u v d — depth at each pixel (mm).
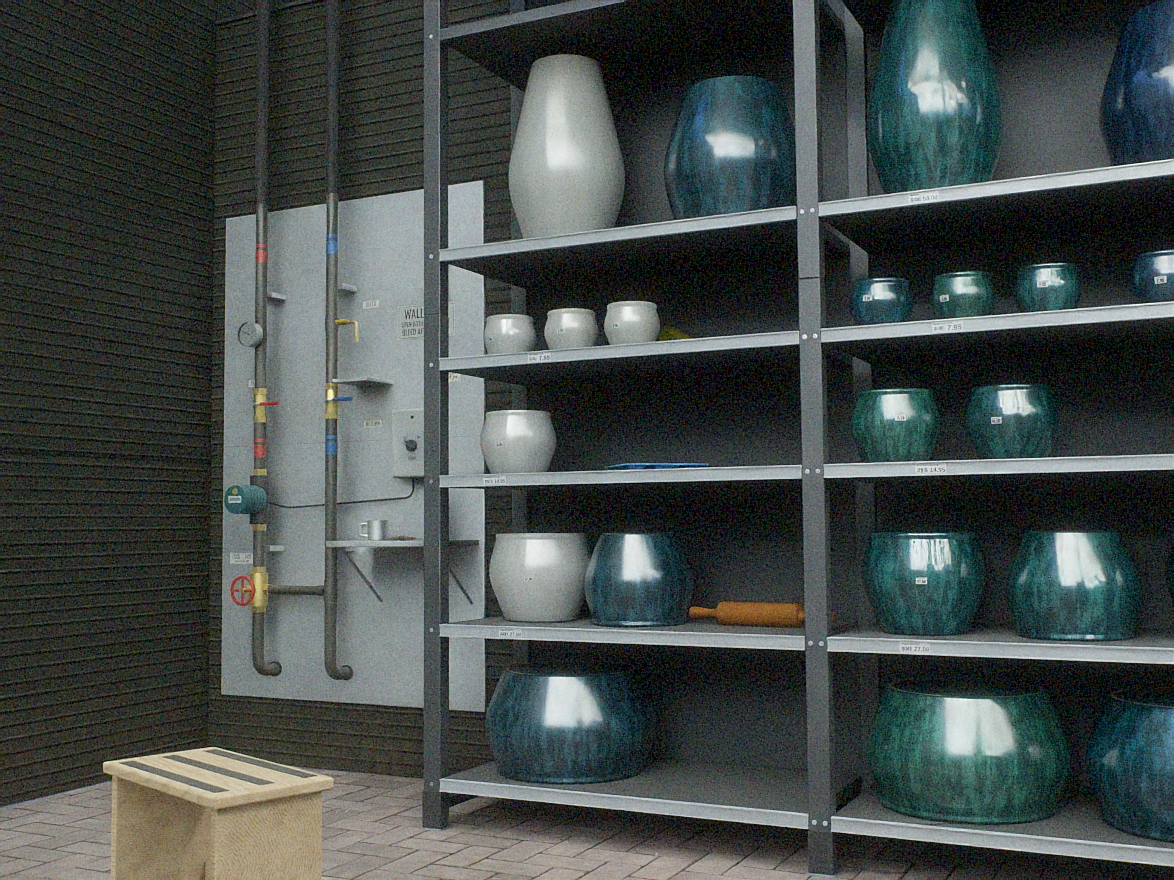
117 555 4489
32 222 4215
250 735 4765
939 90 3245
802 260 3278
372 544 4198
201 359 4899
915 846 3448
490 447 3756
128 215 4593
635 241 3535
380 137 4647
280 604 4710
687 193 3548
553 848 3463
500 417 3756
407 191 4580
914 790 3124
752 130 3483
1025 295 3129
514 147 3856
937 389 3649
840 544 3751
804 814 3195
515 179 3820
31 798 4128
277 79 4881
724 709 3883
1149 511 3382
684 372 3868
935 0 3318
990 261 3602
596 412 4135
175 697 4712
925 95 3254
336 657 4583
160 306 4717
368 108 4679
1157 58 3012
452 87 4517
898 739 3163
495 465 3767
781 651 3813
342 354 4645
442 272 3791
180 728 4729
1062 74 3543
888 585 3205
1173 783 2846
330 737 4600
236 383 4864
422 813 3699
